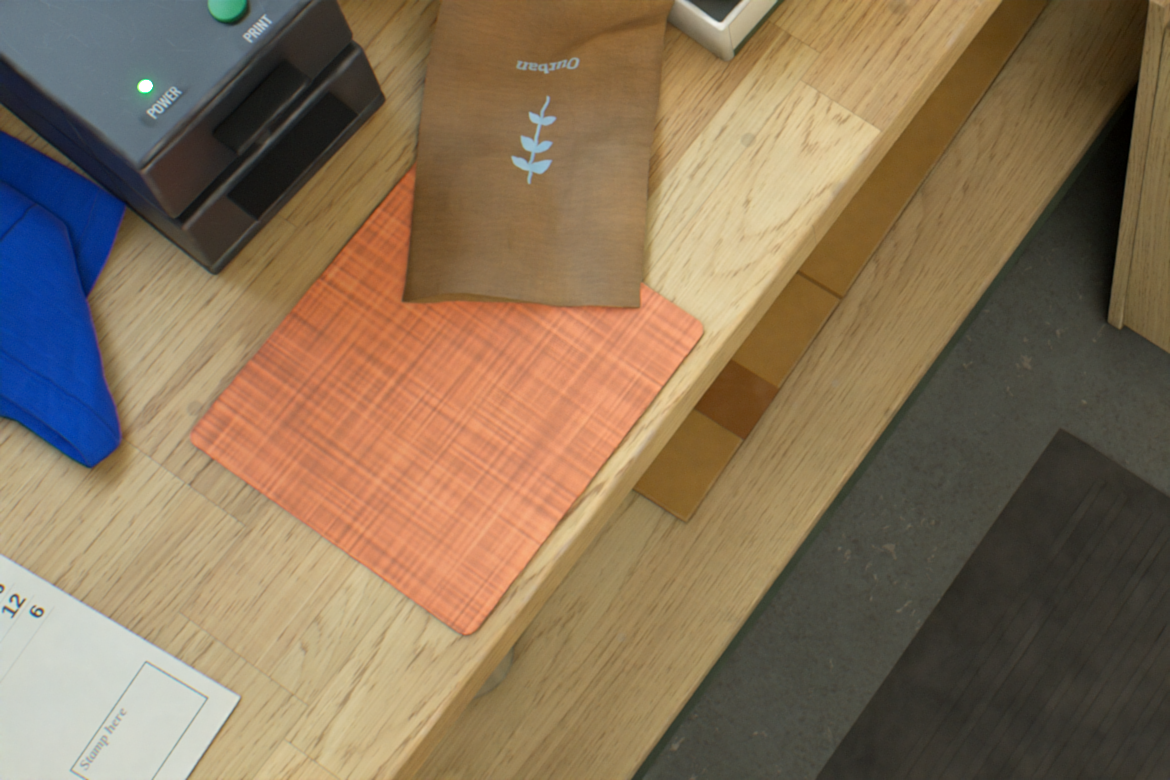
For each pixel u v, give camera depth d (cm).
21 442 153.5
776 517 222.4
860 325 229.4
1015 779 235.2
